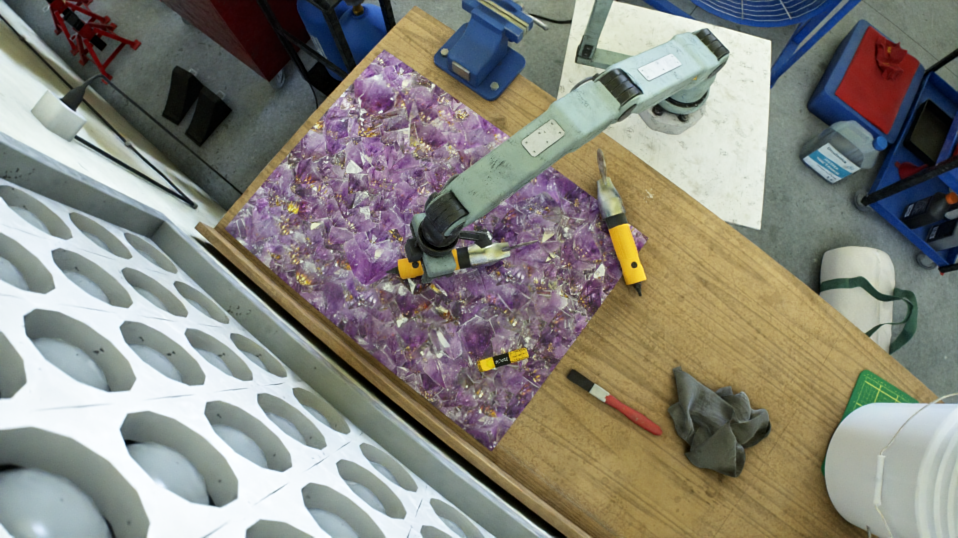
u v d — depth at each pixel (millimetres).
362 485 598
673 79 867
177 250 830
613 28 1269
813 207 1921
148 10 2111
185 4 1668
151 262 757
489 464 886
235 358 664
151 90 2029
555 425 949
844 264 1688
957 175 1452
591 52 1127
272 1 1602
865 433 844
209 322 695
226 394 524
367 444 736
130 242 779
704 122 1219
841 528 902
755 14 1805
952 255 1728
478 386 962
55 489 238
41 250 458
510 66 1074
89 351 416
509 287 997
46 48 1892
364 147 1053
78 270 537
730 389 957
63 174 596
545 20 2077
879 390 951
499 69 1073
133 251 702
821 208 1921
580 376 954
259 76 2033
